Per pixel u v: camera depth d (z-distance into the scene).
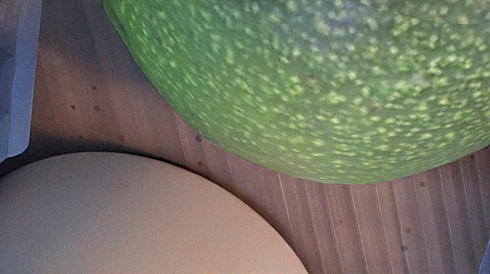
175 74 0.111
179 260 0.165
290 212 0.192
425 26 0.091
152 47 0.111
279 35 0.096
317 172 0.120
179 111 0.125
